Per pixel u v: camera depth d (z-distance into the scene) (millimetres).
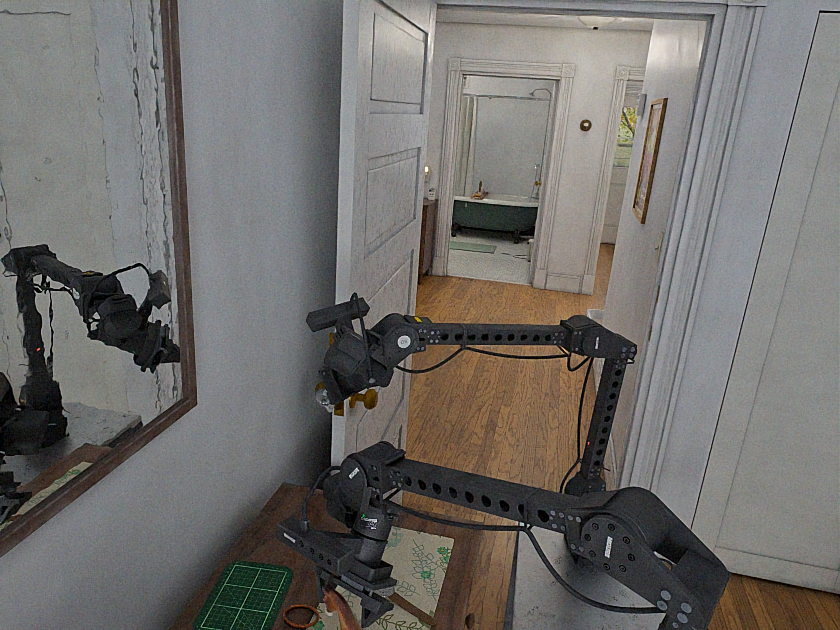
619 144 8635
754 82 1938
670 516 662
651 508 651
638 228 3223
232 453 1280
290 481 1630
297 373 1575
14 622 764
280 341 1443
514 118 8655
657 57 3404
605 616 1255
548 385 4067
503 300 5845
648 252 2794
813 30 1863
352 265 1453
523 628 1211
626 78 5579
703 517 2410
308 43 1372
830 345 2126
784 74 1913
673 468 2374
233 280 1186
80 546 863
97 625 923
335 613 1089
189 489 1131
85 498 860
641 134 3642
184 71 948
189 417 1097
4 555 735
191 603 1090
